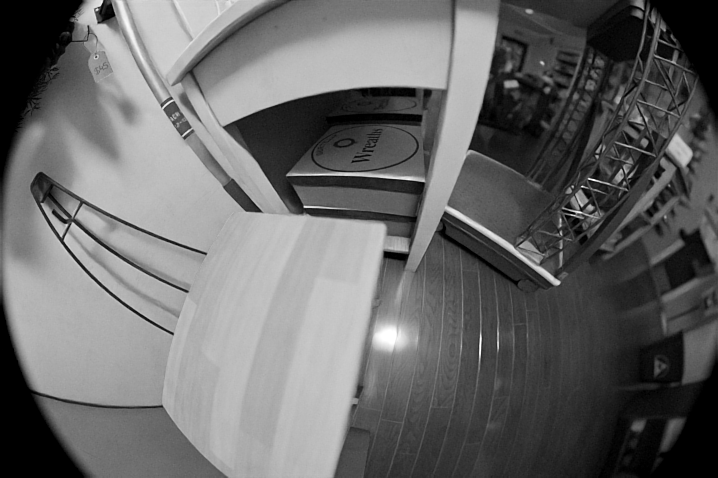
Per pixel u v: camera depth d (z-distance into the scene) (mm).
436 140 204
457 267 596
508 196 546
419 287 573
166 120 122
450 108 144
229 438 55
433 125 1402
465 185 594
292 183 402
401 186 340
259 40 89
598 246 176
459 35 71
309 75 139
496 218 491
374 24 82
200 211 257
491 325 454
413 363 432
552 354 319
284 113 442
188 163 202
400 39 93
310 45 105
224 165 294
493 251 485
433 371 408
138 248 123
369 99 716
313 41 101
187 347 105
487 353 404
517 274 454
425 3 52
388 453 256
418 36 87
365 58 118
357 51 111
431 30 77
